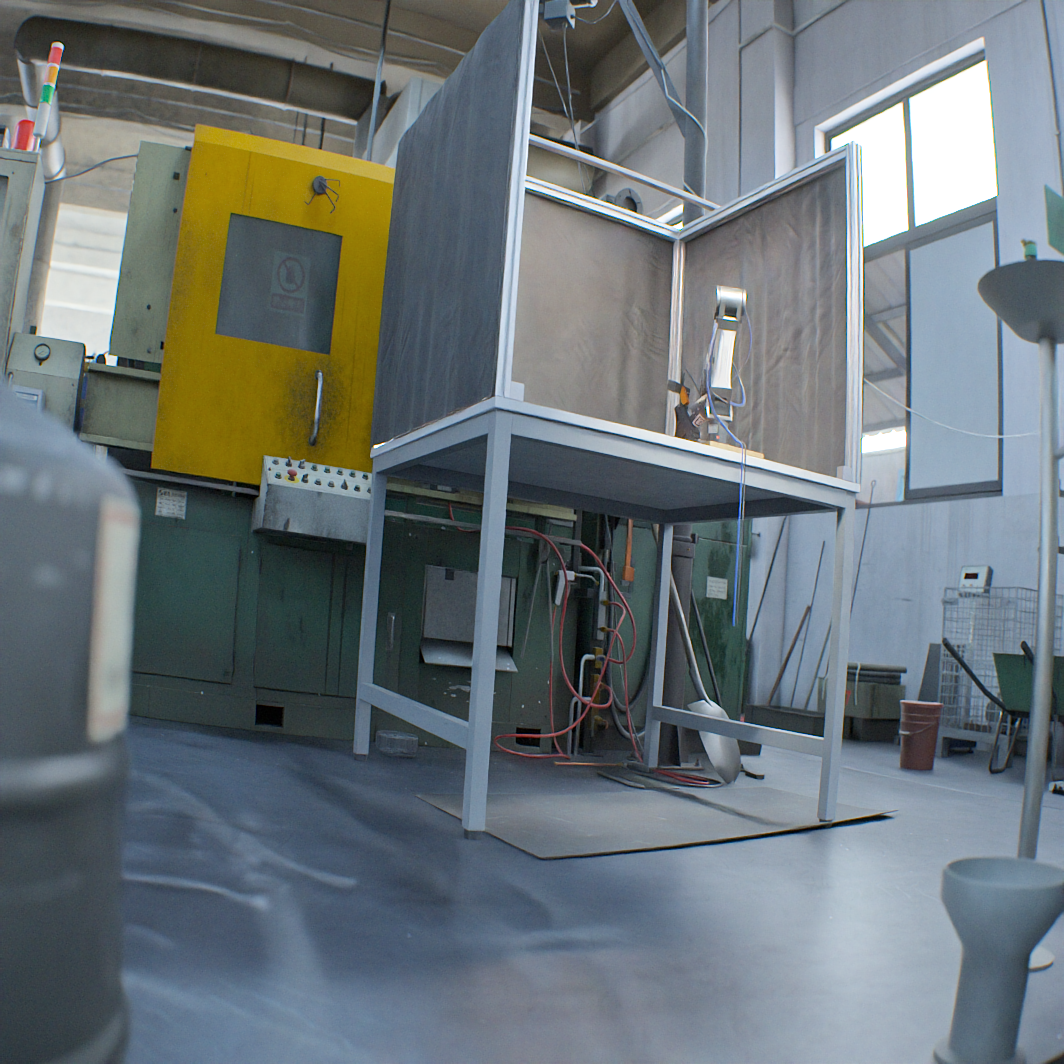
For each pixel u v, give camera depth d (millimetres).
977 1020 1077
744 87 8438
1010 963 1065
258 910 1551
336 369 3707
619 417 3918
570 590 4424
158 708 3484
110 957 579
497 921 1708
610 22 10861
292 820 2270
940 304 6493
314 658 3748
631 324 3960
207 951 1310
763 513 3334
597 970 1493
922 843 2644
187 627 3535
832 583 7262
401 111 8872
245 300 3655
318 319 3781
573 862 2233
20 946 475
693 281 3978
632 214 3920
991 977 1073
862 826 2918
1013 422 5620
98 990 553
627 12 4512
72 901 524
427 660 3894
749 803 3259
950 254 6404
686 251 4043
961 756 5226
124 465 4405
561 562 4073
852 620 7002
